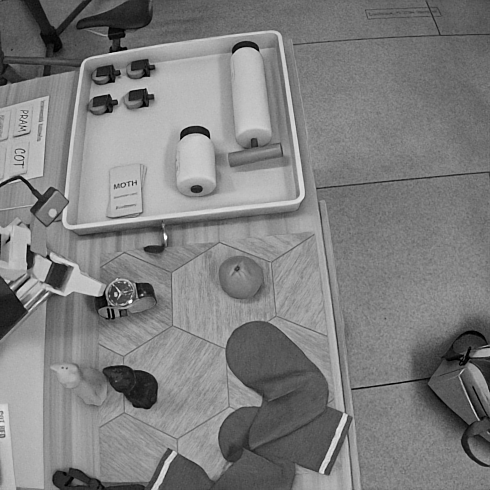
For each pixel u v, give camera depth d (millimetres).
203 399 747
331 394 734
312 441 706
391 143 1774
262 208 834
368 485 1339
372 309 1547
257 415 728
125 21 1330
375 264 1603
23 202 917
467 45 1937
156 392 749
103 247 864
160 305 812
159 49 989
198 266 833
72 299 831
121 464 716
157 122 954
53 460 726
